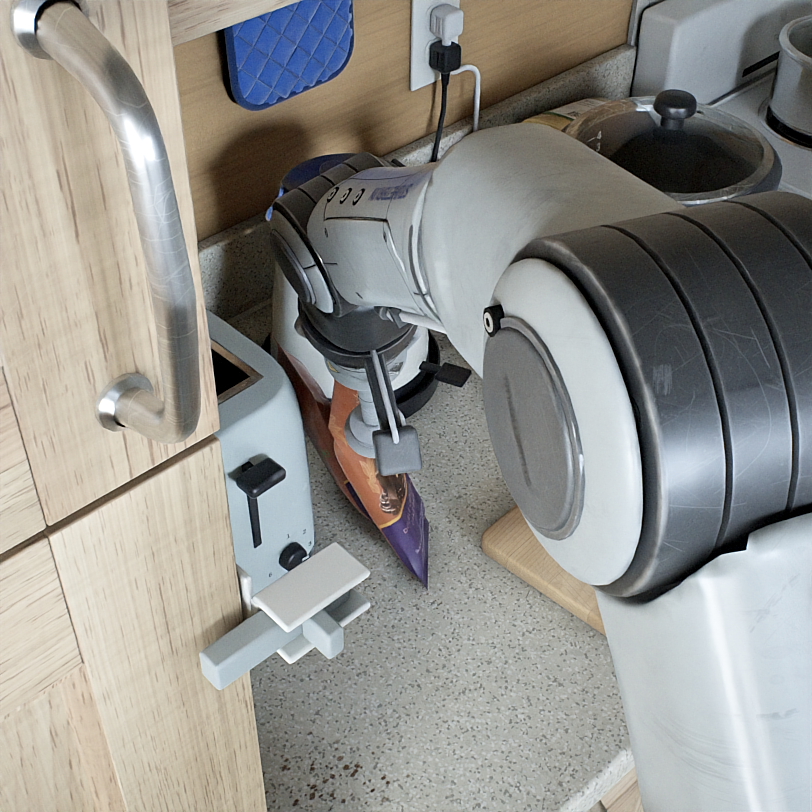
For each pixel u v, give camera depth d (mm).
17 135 305
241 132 1167
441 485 1083
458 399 1171
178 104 336
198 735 515
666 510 264
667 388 259
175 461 415
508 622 968
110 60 280
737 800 283
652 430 260
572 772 867
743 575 275
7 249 321
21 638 404
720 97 1644
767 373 265
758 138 1231
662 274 271
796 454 271
